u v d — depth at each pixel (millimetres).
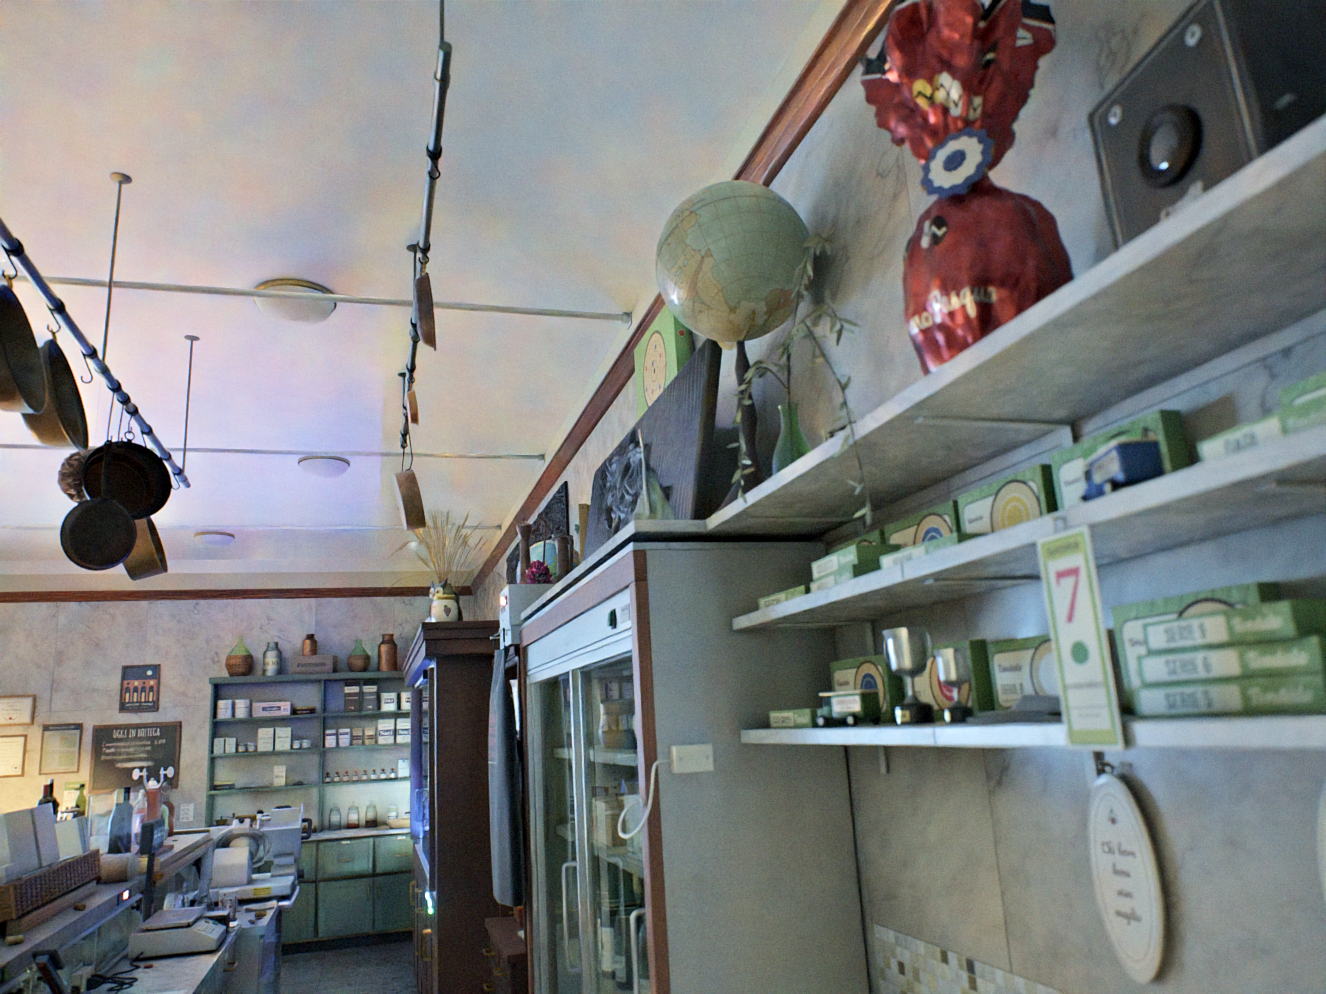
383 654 8314
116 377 4106
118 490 2701
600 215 2922
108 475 2592
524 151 2647
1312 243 782
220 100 2377
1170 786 1103
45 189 2700
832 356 1949
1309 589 939
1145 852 1115
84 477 2634
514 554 6124
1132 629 1099
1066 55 1287
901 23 1246
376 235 3077
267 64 2261
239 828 4766
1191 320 934
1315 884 926
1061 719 1022
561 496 4622
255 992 4010
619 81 2337
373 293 3480
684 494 2123
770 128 2172
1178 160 812
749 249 1833
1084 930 1233
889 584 1272
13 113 2367
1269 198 705
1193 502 832
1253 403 1003
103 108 2375
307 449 5300
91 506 2521
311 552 8219
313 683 8269
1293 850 950
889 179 1738
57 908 2949
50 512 6328
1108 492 915
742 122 2419
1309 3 771
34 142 2487
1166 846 1106
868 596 1391
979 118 1220
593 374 4100
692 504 2053
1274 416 764
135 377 4120
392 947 7411
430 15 2140
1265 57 747
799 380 2100
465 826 4025
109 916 3298
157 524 6853
